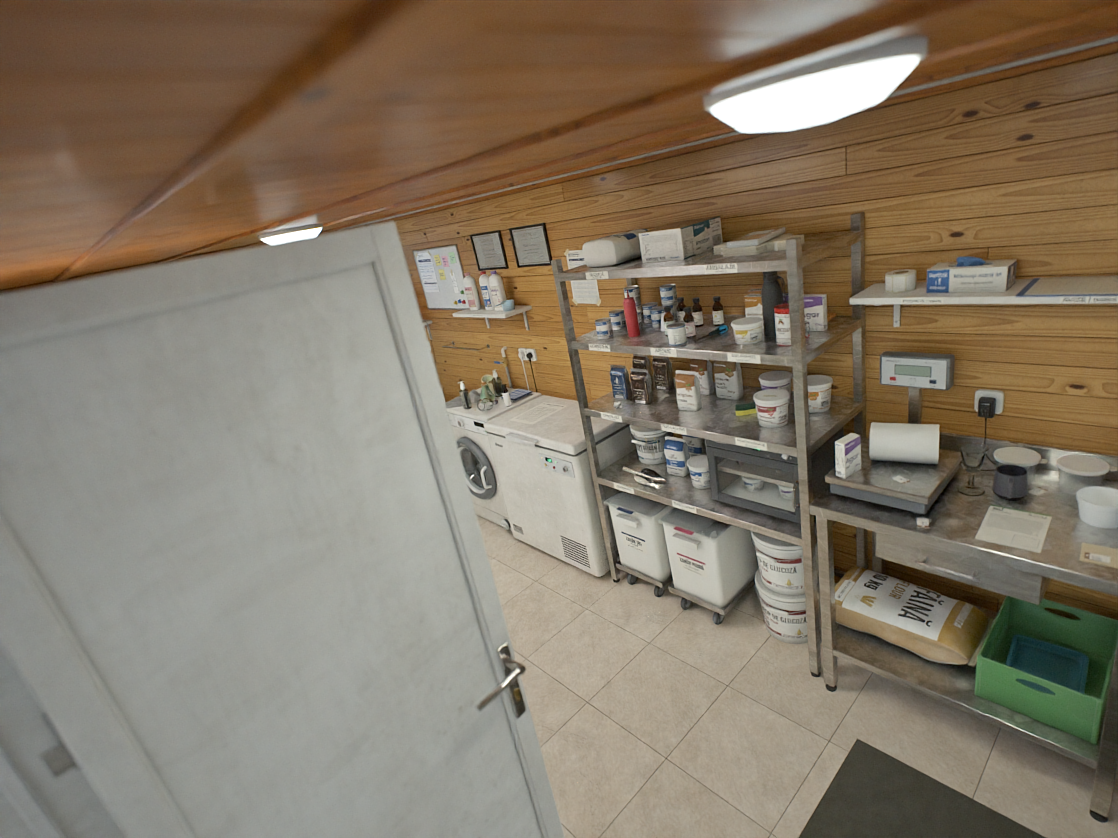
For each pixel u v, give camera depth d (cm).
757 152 229.2
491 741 135.4
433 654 120.4
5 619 70.9
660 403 271.3
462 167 117.1
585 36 43.4
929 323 207.5
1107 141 159.8
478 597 126.5
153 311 78.8
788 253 181.7
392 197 196.1
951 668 206.1
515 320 385.8
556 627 296.0
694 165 250.7
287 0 27.0
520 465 336.7
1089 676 193.0
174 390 82.1
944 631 204.9
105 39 27.3
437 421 113.8
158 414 81.0
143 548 81.4
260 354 89.9
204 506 86.4
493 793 137.7
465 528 121.7
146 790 83.7
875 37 61.3
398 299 104.9
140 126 43.6
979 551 167.6
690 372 250.7
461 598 124.4
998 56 132.3
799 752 210.9
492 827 138.6
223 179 68.1
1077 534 165.0
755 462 229.9
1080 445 189.1
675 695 243.8
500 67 47.6
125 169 58.8
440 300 443.2
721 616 274.8
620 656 269.6
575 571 336.9
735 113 87.6
